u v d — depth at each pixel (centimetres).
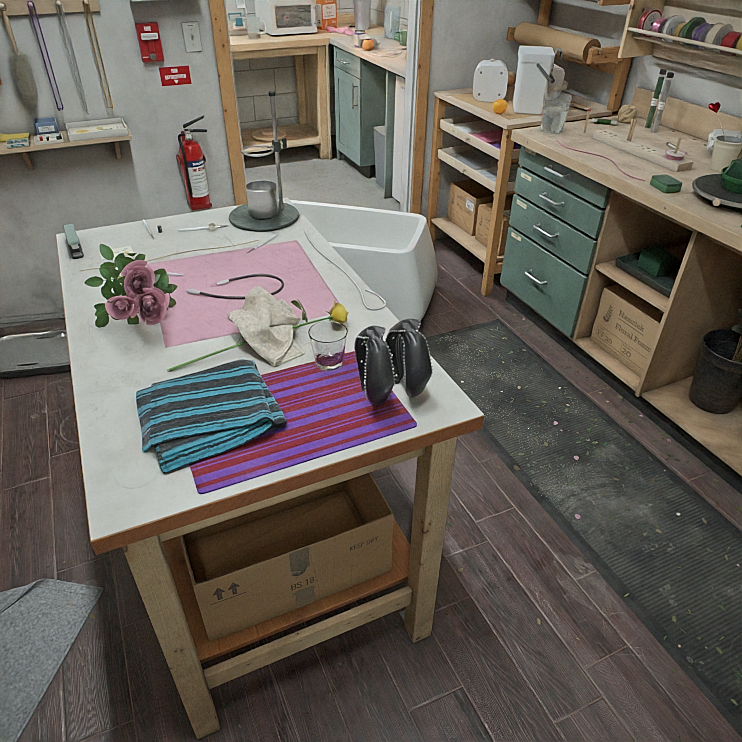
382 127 447.2
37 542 202.5
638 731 157.6
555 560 198.6
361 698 163.6
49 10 241.6
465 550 201.7
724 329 237.4
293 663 171.0
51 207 283.7
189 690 140.2
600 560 198.2
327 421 120.0
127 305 136.7
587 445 240.4
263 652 149.7
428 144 347.6
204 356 134.9
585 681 167.7
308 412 122.1
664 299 233.3
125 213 299.2
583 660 172.4
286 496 120.4
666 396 247.0
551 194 265.7
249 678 167.6
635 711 161.5
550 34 297.3
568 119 289.1
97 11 248.3
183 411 117.1
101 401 124.8
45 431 244.8
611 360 266.2
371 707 161.8
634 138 262.4
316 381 130.0
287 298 157.8
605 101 307.4
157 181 297.0
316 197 441.5
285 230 190.6
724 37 229.6
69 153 274.3
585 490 221.9
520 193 285.0
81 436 116.6
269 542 171.1
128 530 99.7
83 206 289.3
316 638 156.1
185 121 287.1
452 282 344.0
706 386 234.0
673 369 248.6
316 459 112.3
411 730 157.4
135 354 137.8
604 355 269.1
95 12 249.5
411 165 351.1
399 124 399.2
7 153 248.1
